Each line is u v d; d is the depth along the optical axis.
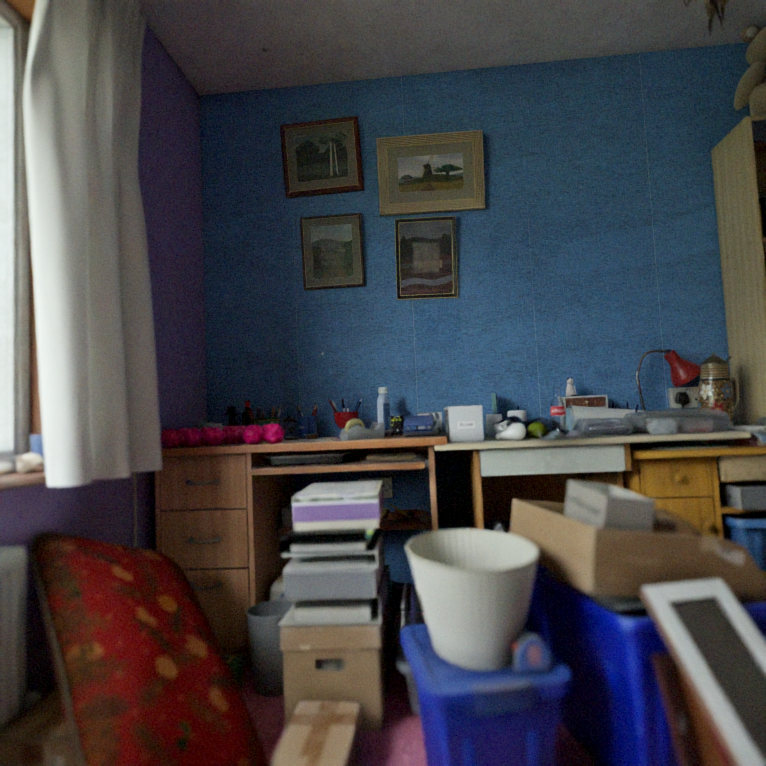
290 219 2.524
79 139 1.454
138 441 1.706
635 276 2.377
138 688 1.121
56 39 1.461
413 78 2.517
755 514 2.040
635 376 2.275
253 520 1.871
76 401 1.351
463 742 1.050
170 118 2.285
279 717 1.553
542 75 2.467
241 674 1.726
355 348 2.461
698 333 2.340
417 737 1.422
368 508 1.516
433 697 1.031
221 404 2.497
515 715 1.063
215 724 1.201
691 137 2.394
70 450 1.334
